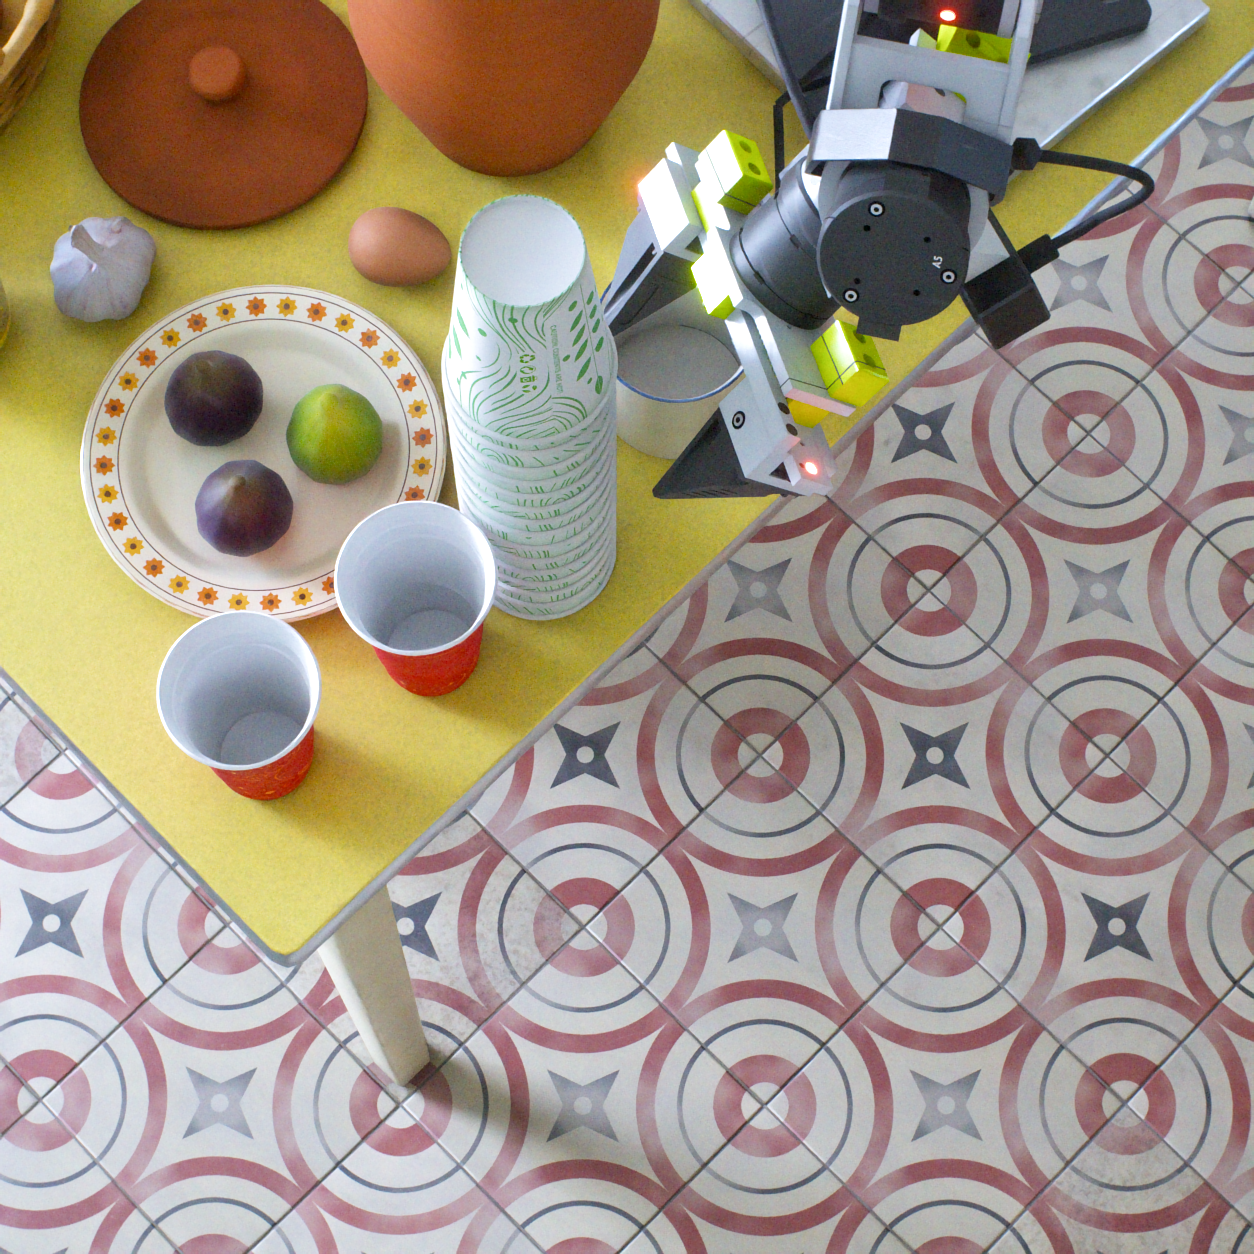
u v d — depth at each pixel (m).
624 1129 2.119
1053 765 2.221
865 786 2.213
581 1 1.377
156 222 1.525
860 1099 2.129
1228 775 2.219
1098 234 2.383
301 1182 2.103
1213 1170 2.112
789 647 2.252
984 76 1.109
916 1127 2.122
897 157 1.094
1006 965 2.165
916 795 2.211
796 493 1.231
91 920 2.170
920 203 1.094
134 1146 2.110
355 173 1.536
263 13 1.550
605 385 1.237
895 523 2.290
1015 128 1.531
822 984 2.159
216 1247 2.085
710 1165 2.110
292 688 1.389
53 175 1.535
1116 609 2.266
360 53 1.450
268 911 1.394
